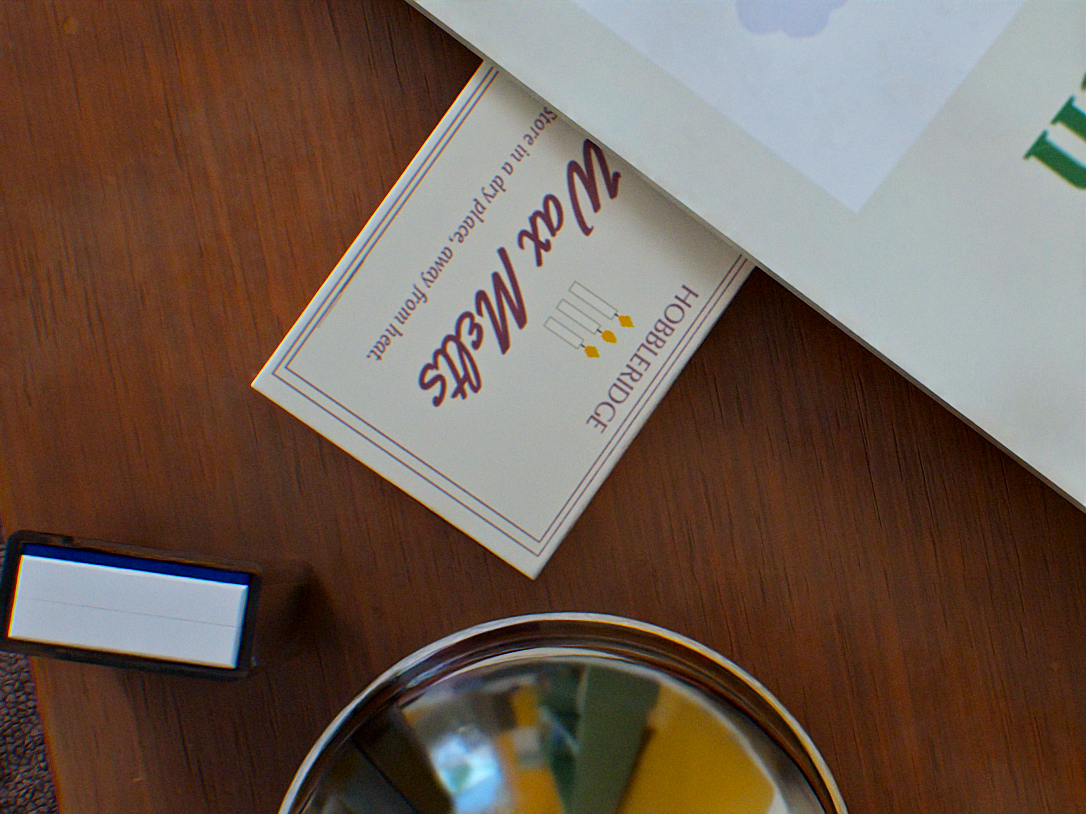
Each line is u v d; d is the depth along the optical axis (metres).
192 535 0.614
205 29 0.620
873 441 0.630
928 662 0.628
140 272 0.616
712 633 0.624
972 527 0.631
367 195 0.622
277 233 0.619
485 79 0.601
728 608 0.625
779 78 0.595
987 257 0.589
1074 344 0.586
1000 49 0.598
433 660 0.615
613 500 0.623
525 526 0.596
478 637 0.617
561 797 0.541
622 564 0.623
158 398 0.615
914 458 0.630
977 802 0.628
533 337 0.599
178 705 0.612
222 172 0.619
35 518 0.611
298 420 0.618
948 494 0.631
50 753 0.611
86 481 0.613
